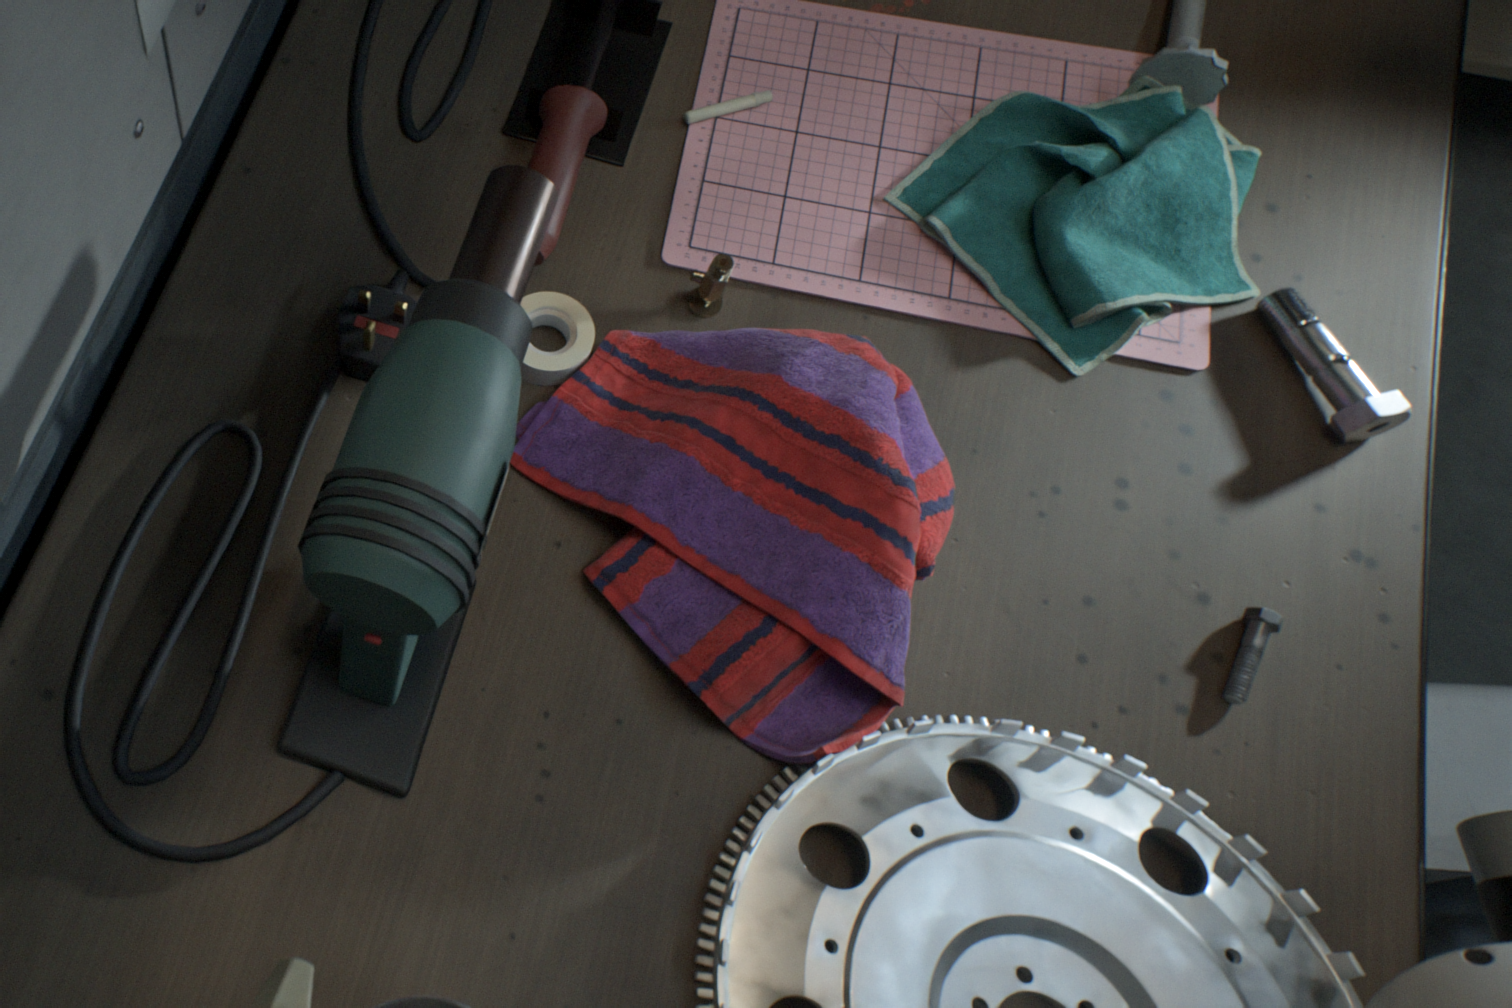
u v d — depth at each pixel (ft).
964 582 2.487
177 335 2.708
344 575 1.831
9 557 2.564
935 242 2.781
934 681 2.410
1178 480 2.572
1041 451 2.596
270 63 3.211
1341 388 2.576
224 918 2.241
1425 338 2.694
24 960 2.218
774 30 3.016
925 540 2.331
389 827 2.300
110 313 2.674
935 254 2.769
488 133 2.919
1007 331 2.694
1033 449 2.598
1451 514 5.653
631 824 2.303
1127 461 2.588
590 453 2.532
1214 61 2.780
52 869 2.275
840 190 2.837
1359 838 2.311
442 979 2.203
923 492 2.392
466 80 2.979
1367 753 2.367
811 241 2.785
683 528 2.412
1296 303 2.654
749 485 2.420
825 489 2.356
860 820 2.218
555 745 2.358
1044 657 2.430
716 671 2.299
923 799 2.228
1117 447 2.600
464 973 2.206
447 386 1.916
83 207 2.076
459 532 1.854
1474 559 5.575
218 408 2.638
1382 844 2.307
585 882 2.264
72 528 2.531
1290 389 2.650
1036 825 2.212
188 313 2.730
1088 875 2.178
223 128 3.012
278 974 1.300
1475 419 5.826
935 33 3.006
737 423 2.440
